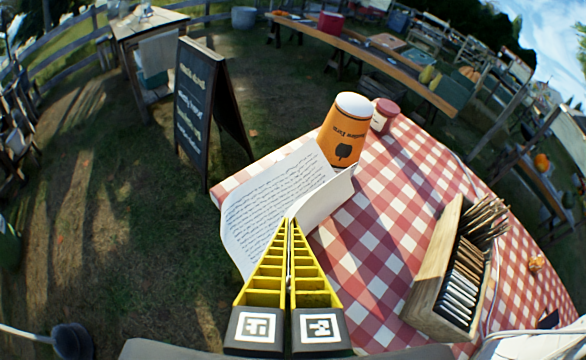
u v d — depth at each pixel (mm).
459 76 1920
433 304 234
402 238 374
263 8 3708
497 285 335
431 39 4120
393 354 55
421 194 447
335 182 239
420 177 478
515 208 1913
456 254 292
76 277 771
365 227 374
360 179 436
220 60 779
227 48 2695
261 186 327
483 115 2559
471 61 8048
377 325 277
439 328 234
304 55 2894
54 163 1122
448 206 396
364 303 295
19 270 515
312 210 270
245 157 1558
